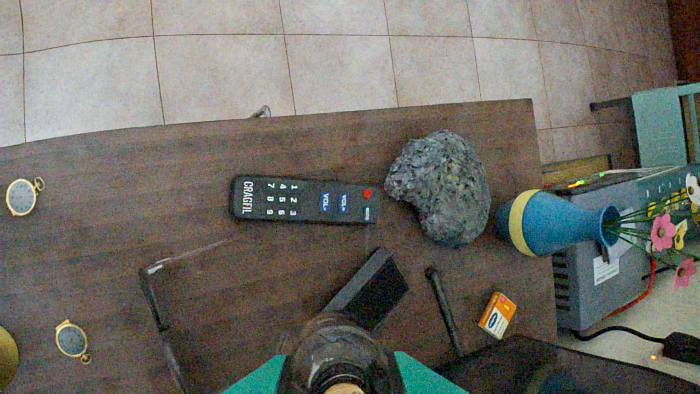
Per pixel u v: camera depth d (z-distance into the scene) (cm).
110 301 38.2
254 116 59.9
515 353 45.8
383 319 49.0
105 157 38.4
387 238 51.0
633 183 80.7
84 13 84.1
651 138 131.8
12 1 77.2
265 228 44.6
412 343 52.1
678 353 56.6
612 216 46.8
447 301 51.0
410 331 52.0
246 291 43.6
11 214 34.2
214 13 96.8
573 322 73.8
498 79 133.6
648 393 30.8
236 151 43.6
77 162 37.3
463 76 127.5
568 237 48.9
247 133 44.1
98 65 85.9
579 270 72.0
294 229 46.0
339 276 48.1
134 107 89.1
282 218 43.7
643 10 183.1
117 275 38.5
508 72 135.6
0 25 76.2
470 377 42.3
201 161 42.1
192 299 41.4
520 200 53.5
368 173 50.1
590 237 46.8
